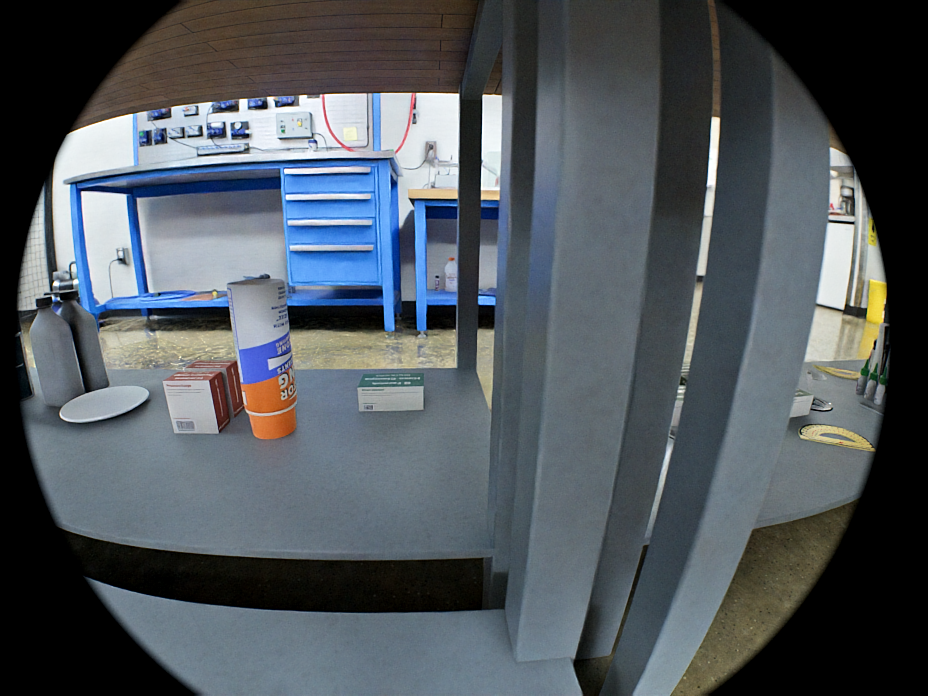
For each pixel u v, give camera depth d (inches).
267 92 31.12
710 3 15.71
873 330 92.43
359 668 10.12
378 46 23.94
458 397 29.56
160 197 90.52
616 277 7.42
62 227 90.03
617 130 6.67
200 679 8.94
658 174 11.39
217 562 22.98
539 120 7.99
